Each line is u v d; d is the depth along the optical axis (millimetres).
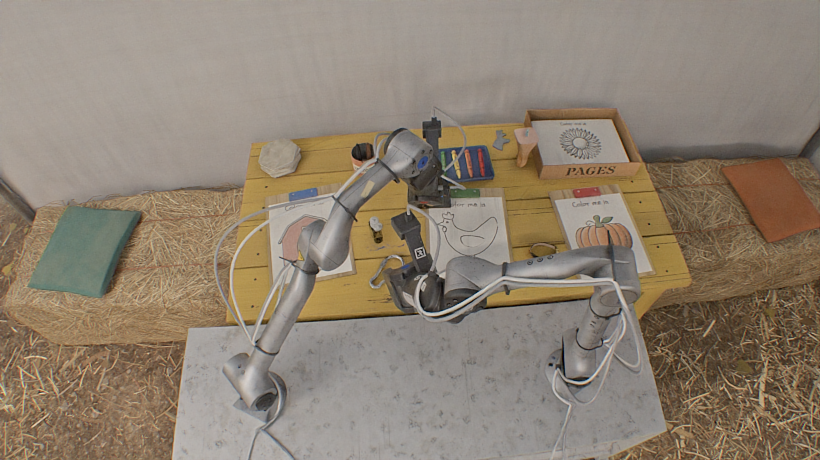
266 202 1327
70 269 1351
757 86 1473
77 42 1161
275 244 1250
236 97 1405
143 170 1636
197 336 1120
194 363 1082
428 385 1050
